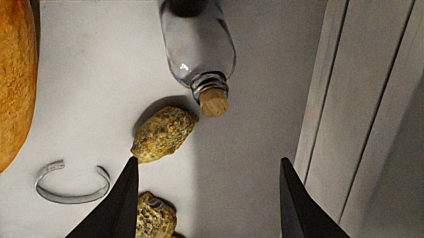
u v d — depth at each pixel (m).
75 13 0.371
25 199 0.505
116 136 0.466
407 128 0.201
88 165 0.486
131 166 0.228
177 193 0.540
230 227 0.602
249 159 0.521
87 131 0.455
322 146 0.289
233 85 0.446
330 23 0.255
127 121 0.455
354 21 0.231
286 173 0.225
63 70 0.405
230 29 0.404
